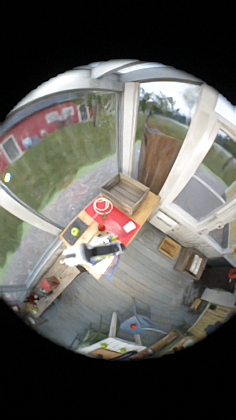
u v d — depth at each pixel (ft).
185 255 3.788
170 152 3.160
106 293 3.287
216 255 2.764
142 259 4.295
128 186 3.378
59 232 2.414
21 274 2.499
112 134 12.624
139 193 3.196
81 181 6.892
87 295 3.100
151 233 5.010
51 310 1.834
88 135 11.808
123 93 0.911
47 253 2.390
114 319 1.991
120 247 1.741
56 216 5.267
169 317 2.215
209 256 3.274
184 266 3.203
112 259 2.155
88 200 5.965
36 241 4.198
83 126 15.010
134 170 7.678
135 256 4.374
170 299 2.973
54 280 2.244
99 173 7.377
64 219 5.200
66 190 6.415
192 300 2.615
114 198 2.617
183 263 3.454
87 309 2.587
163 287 3.438
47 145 10.237
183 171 1.930
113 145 10.353
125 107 1.307
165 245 4.631
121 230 2.556
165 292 3.262
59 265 2.656
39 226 1.598
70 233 2.412
